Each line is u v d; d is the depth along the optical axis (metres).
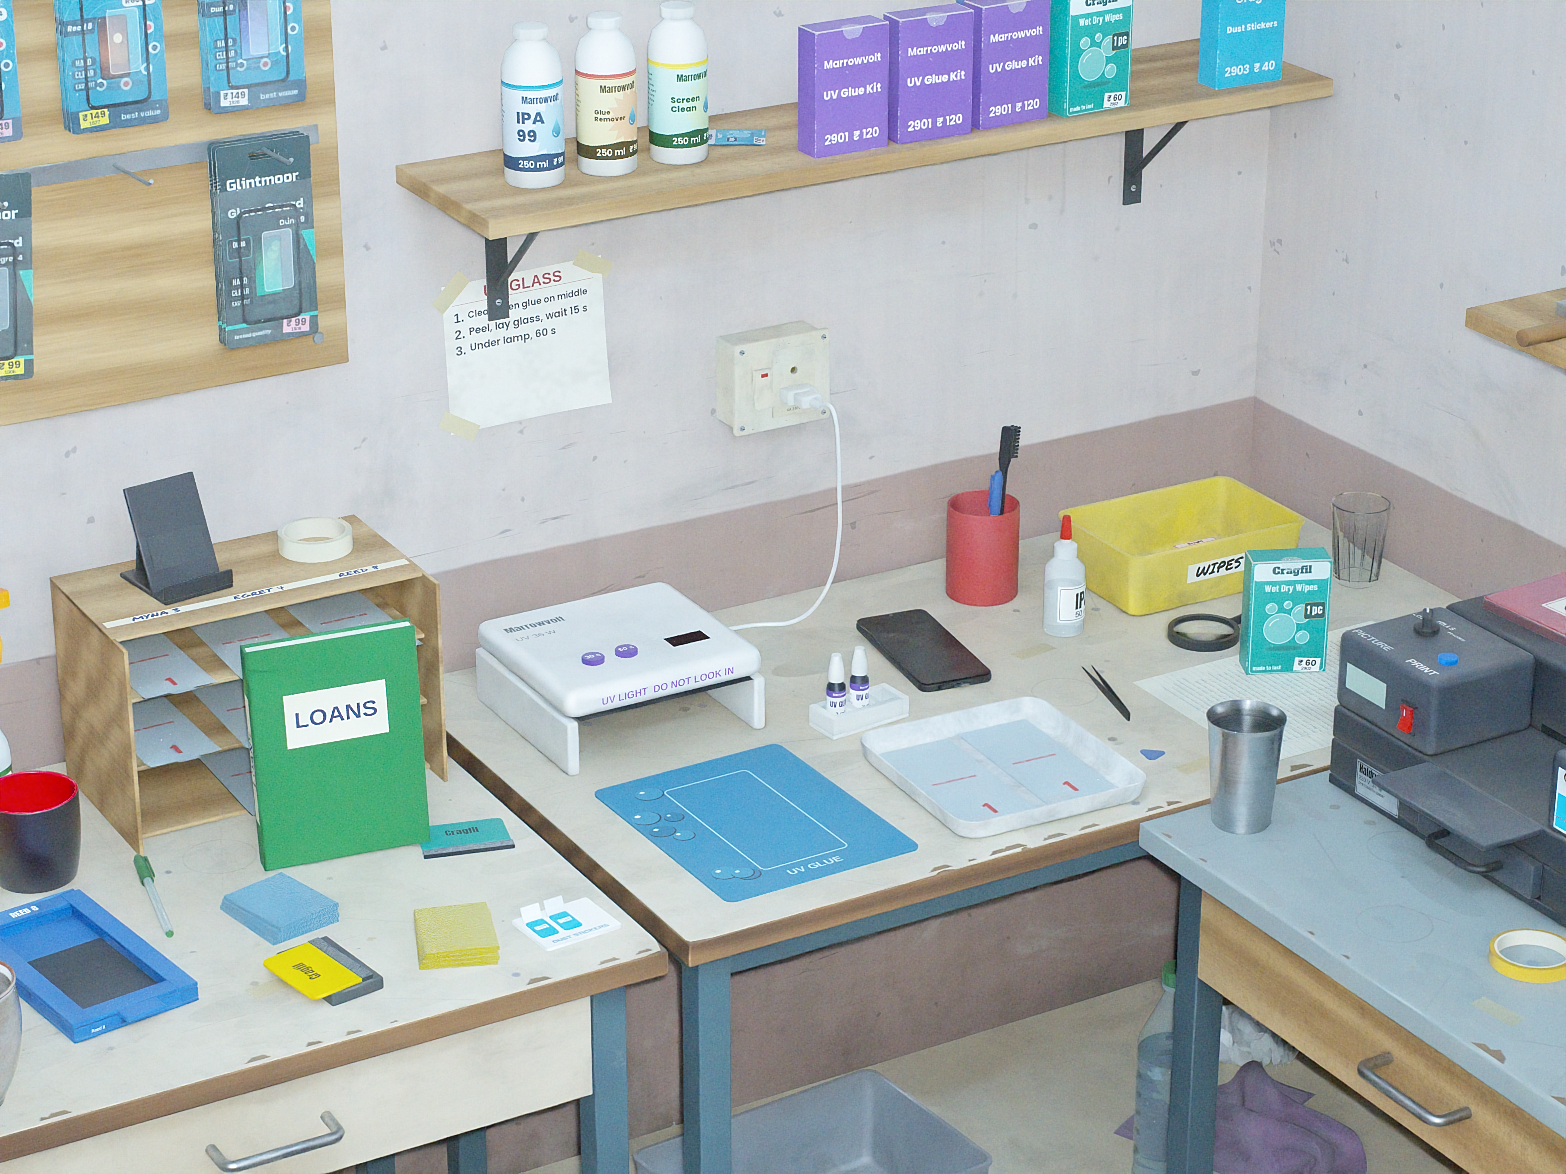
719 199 3.255
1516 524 3.591
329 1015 2.896
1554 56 3.404
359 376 3.360
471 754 3.345
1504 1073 2.816
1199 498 3.794
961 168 3.630
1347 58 3.677
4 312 3.134
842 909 3.079
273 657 3.053
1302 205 3.793
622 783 3.279
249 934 3.021
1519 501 3.579
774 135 3.389
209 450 3.307
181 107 3.161
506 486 3.485
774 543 3.673
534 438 3.482
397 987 2.938
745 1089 3.907
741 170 3.283
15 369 3.159
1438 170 3.587
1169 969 3.591
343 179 3.281
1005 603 3.665
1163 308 3.828
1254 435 3.951
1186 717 3.413
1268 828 3.200
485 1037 2.966
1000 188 3.664
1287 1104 3.750
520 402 3.457
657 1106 3.852
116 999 2.883
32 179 3.110
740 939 3.032
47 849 3.067
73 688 3.224
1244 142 3.806
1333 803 3.245
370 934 3.020
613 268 3.461
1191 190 3.792
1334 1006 3.050
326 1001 2.913
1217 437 3.930
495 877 3.115
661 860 3.144
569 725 3.275
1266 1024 3.147
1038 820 3.198
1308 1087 3.897
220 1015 2.896
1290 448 3.898
